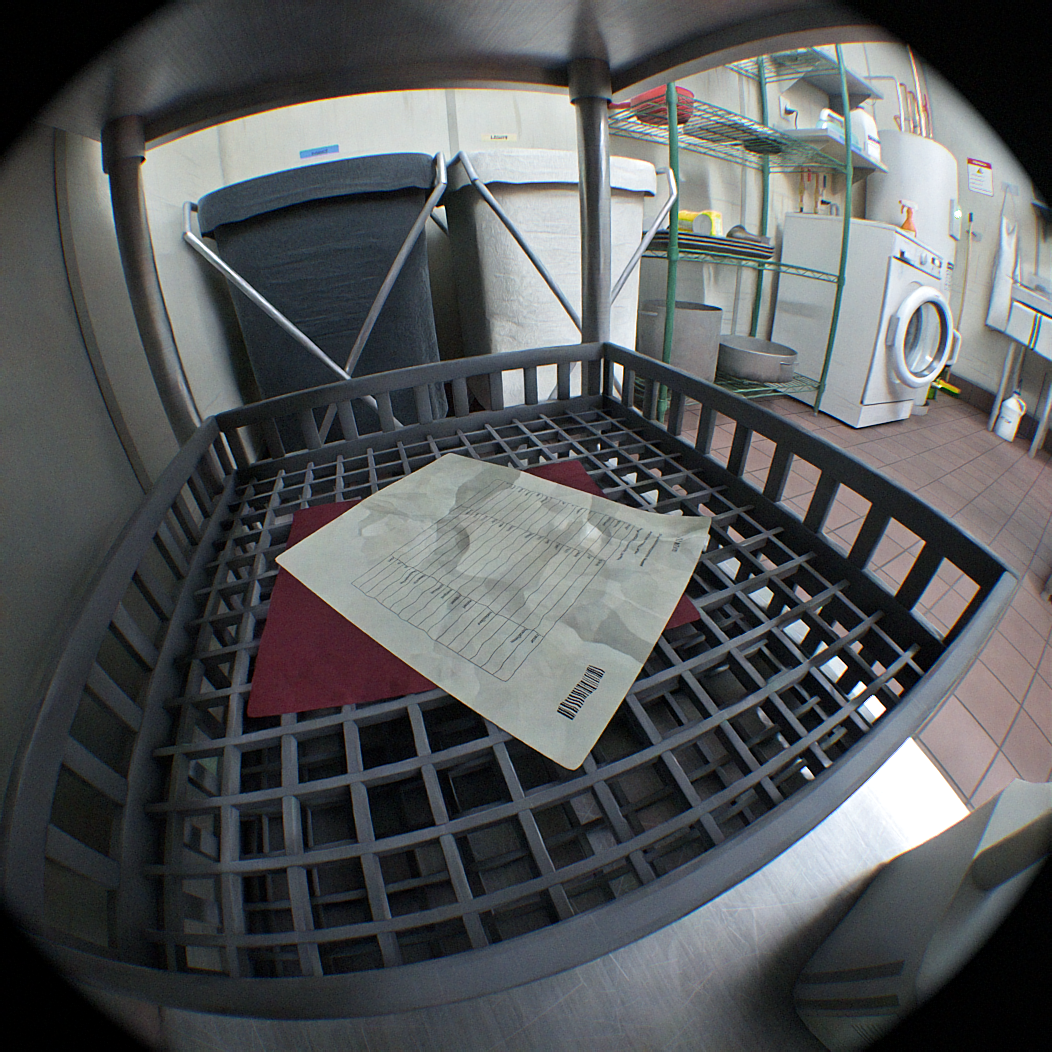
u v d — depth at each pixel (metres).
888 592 0.223
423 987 0.058
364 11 0.183
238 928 0.113
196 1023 0.103
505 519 0.342
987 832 0.085
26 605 0.213
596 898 0.206
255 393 1.065
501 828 0.250
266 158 0.818
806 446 0.269
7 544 0.201
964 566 0.162
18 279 0.188
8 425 0.207
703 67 0.266
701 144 1.122
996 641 0.525
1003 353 1.470
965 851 0.090
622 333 1.008
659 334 1.244
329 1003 0.052
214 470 0.383
